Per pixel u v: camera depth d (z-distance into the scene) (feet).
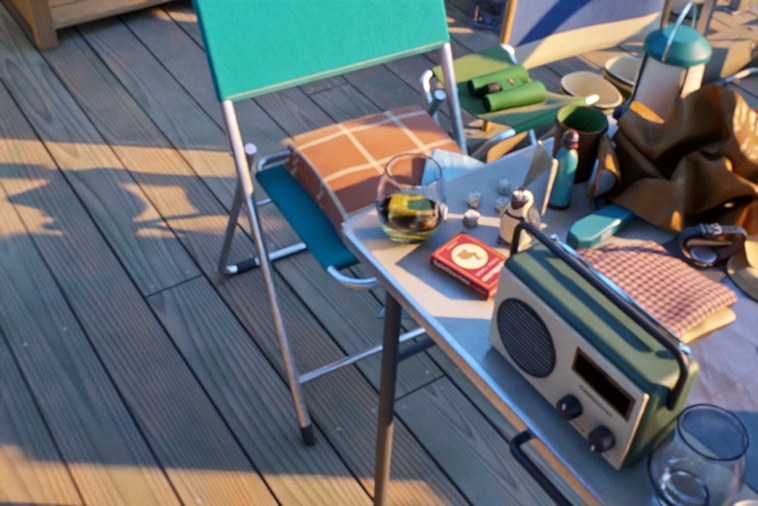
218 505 5.367
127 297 6.641
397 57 5.420
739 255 3.755
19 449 5.610
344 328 6.490
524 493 5.510
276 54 5.050
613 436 2.838
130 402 5.917
